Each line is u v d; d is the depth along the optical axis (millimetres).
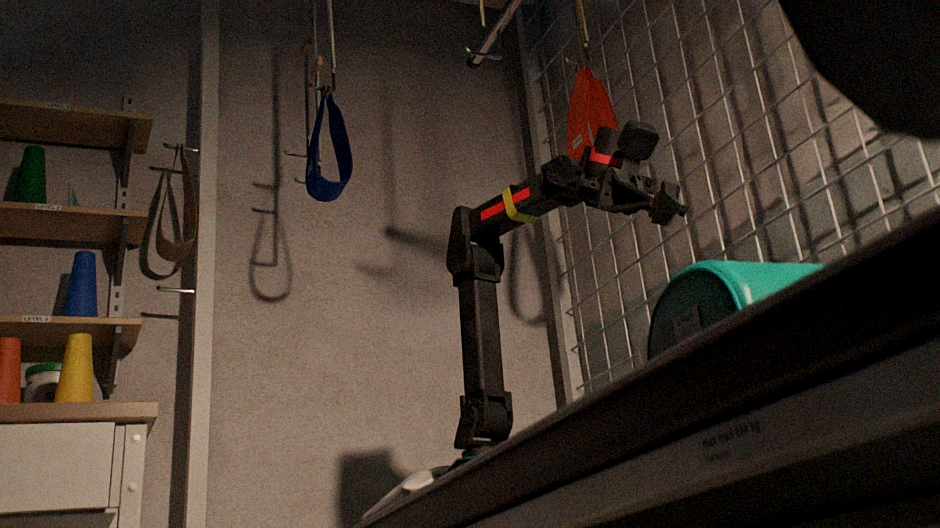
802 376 682
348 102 2765
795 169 1891
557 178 1506
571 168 1486
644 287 2236
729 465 773
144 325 2298
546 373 2633
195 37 2672
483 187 2813
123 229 2213
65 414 1690
